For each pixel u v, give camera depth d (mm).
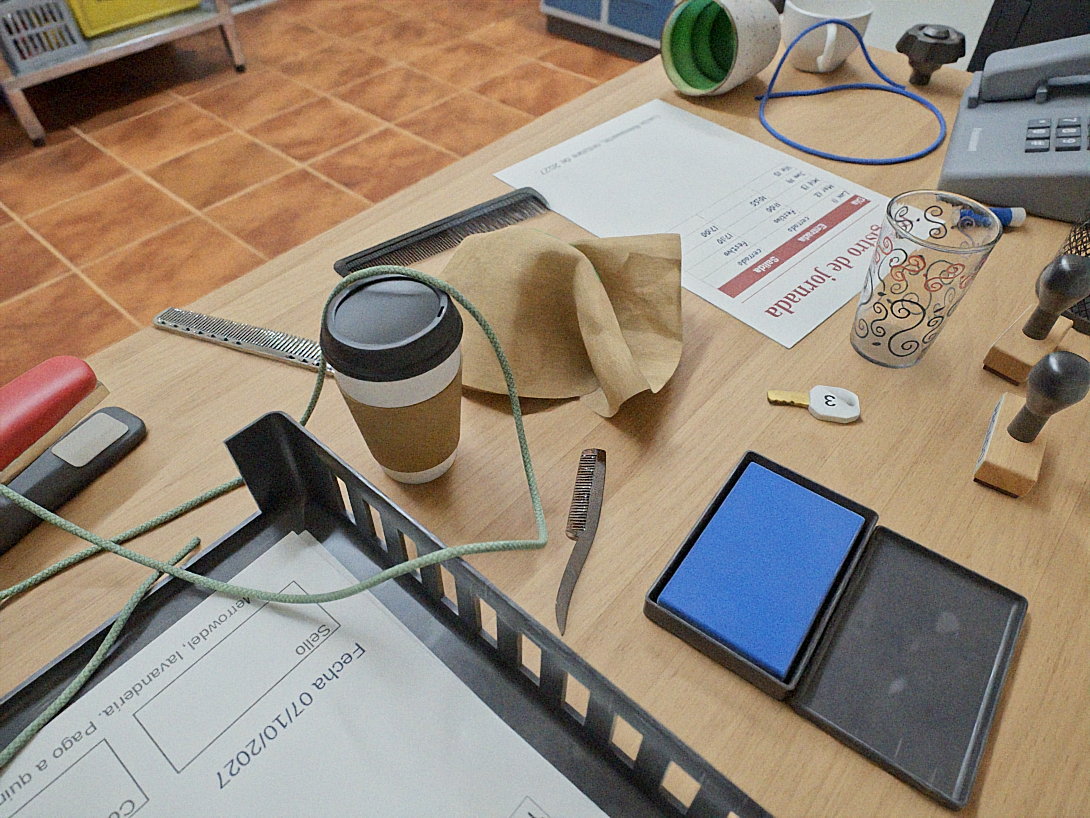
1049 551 363
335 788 285
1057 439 412
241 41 2753
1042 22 725
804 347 466
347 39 2758
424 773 288
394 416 337
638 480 394
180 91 2457
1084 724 306
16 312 1664
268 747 295
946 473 396
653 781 270
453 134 2234
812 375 449
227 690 311
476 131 2246
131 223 1911
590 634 334
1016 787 289
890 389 440
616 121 678
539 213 575
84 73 2563
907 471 397
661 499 386
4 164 2129
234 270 1767
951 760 293
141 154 2163
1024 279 513
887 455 405
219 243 1845
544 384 426
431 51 2674
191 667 319
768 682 306
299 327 483
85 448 401
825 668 320
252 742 297
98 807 281
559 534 371
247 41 2752
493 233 438
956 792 285
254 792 284
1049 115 602
